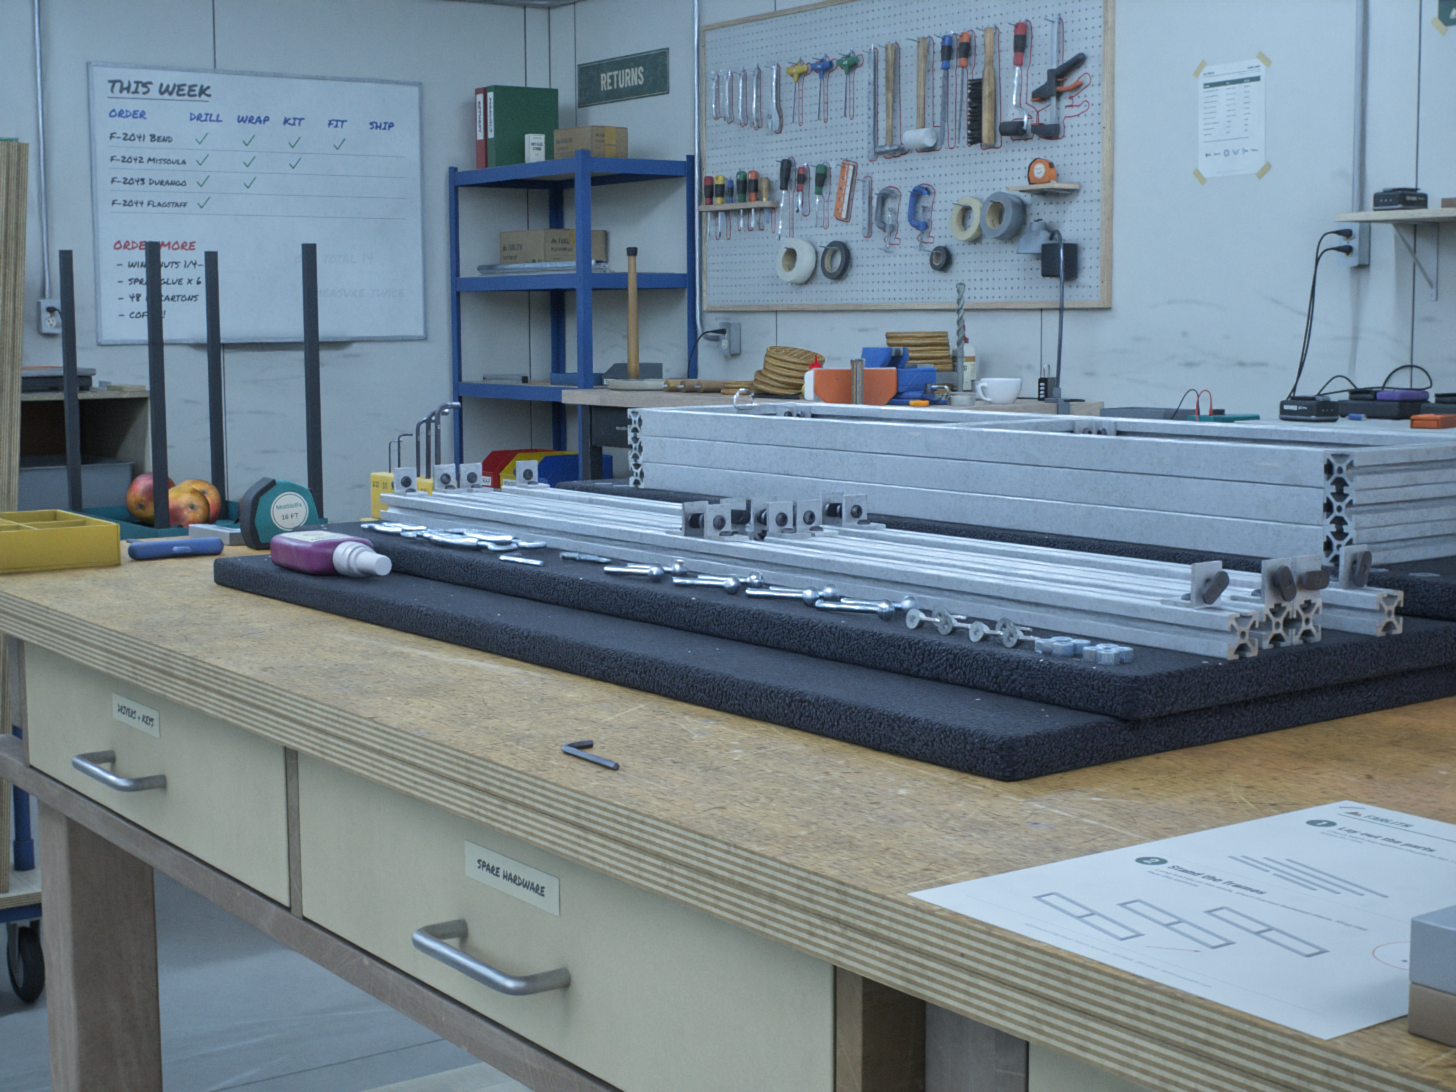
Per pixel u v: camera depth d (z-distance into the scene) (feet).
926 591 4.436
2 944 12.461
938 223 19.930
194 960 12.144
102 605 5.709
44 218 22.109
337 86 23.986
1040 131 18.581
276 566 5.919
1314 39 16.314
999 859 2.994
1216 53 17.126
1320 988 2.402
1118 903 2.758
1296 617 3.929
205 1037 10.836
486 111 24.407
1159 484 4.857
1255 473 4.621
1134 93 17.891
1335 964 2.490
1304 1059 2.245
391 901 4.434
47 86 22.096
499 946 4.056
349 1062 10.467
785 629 4.353
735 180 22.539
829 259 21.228
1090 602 4.011
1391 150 15.808
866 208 20.736
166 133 22.858
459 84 24.944
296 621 5.386
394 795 4.386
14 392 10.930
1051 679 3.735
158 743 5.524
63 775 6.210
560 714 4.108
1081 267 18.438
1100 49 18.062
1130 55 17.897
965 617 4.171
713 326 23.208
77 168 22.362
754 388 20.256
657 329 24.118
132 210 22.713
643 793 3.424
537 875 3.910
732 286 22.720
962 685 3.939
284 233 23.768
